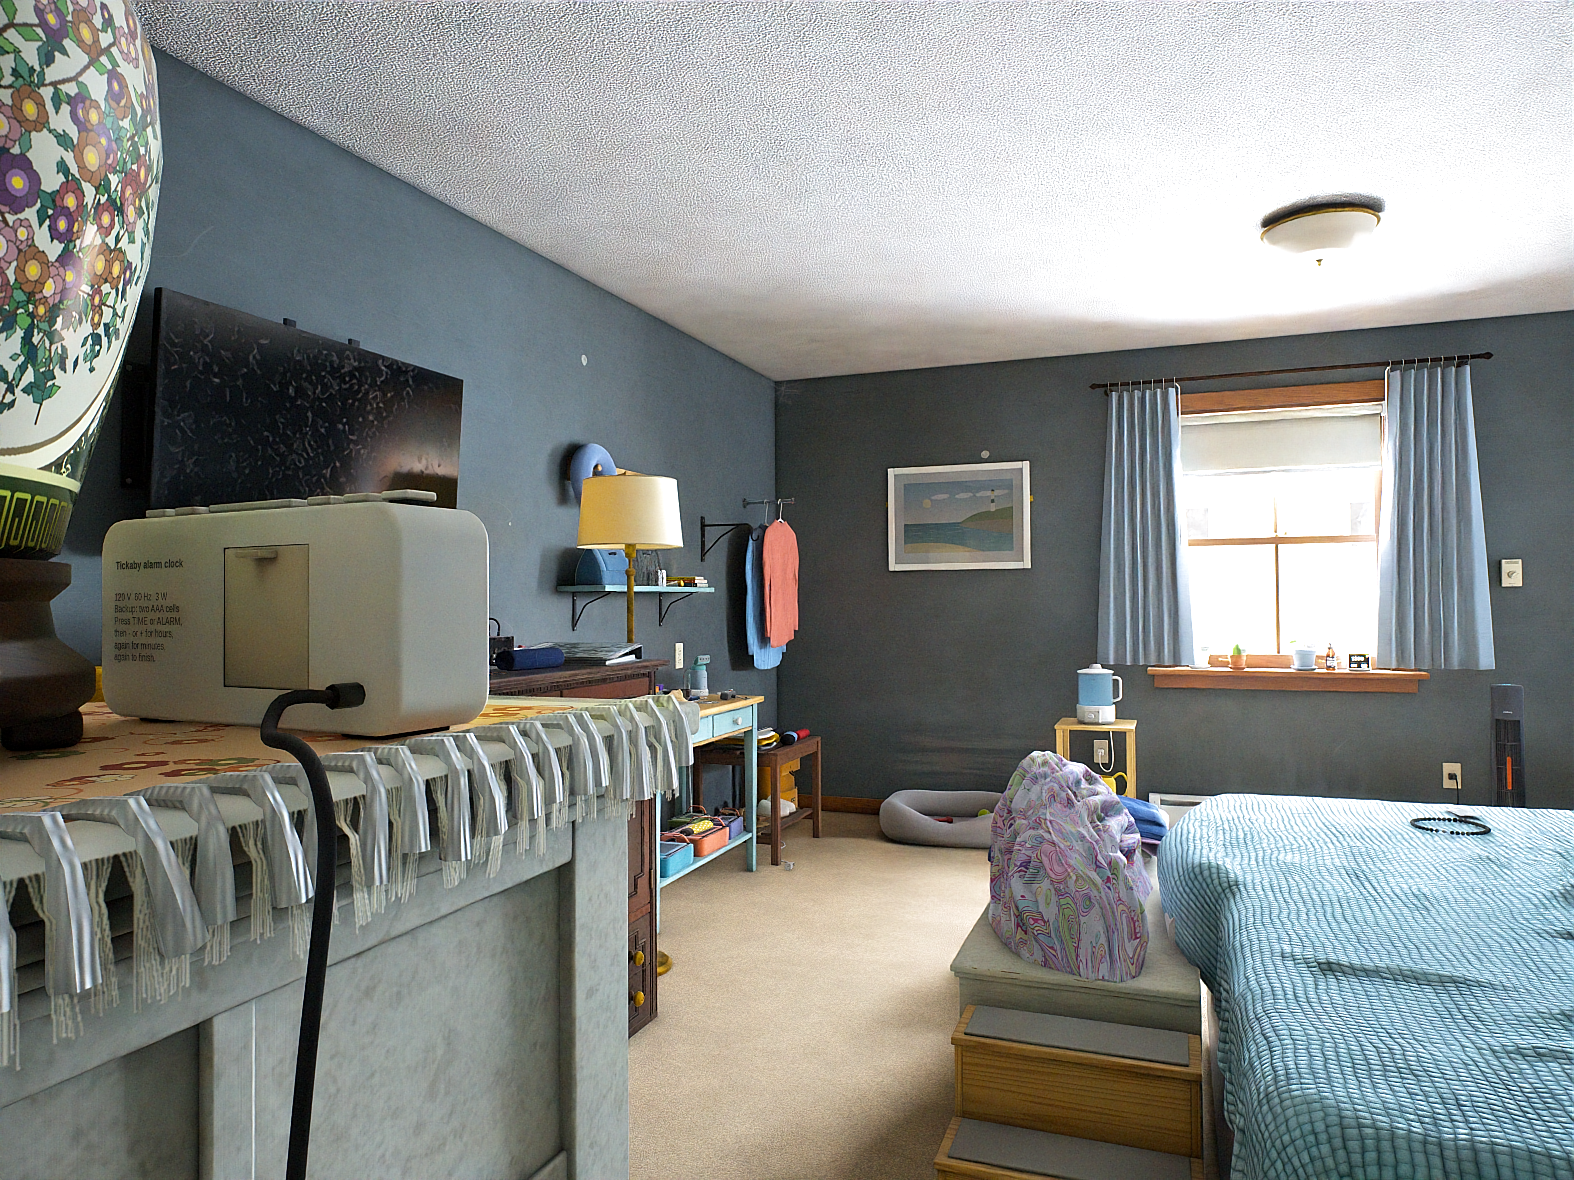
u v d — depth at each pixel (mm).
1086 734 5261
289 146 2669
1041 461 5361
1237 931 1666
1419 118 2713
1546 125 2759
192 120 2405
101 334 322
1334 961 1449
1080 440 5292
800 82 2501
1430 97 2599
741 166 2982
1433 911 1708
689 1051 2690
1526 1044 1192
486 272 3431
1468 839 2213
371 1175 333
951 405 5535
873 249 3695
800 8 2189
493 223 3415
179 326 2237
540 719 380
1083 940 1921
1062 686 5307
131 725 399
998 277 4027
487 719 410
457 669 360
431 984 361
